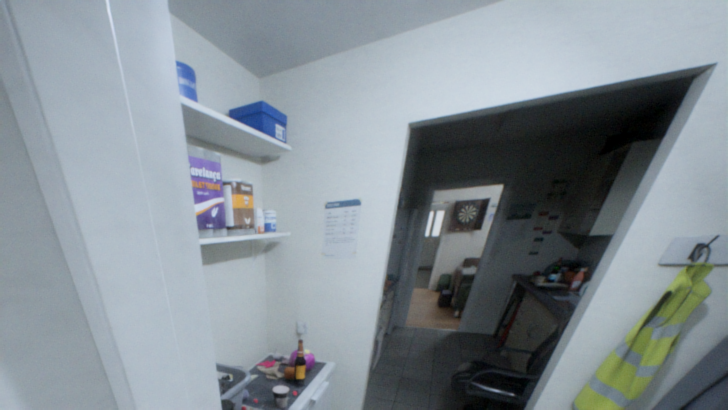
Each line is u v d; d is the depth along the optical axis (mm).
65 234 88
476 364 2561
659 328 1205
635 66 1050
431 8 1132
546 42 1112
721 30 950
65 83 75
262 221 1632
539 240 4002
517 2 1101
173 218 129
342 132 1521
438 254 7611
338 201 1671
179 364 135
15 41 66
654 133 2586
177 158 124
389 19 1179
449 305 6339
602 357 1455
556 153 3585
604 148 3262
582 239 3814
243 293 1903
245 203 1424
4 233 80
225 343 1847
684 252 1178
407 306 5139
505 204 3983
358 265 1780
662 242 1204
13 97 74
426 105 1336
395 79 1343
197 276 150
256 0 1040
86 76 79
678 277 1166
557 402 1630
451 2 1107
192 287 149
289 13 1113
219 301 1701
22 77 70
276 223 1892
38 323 92
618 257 1278
